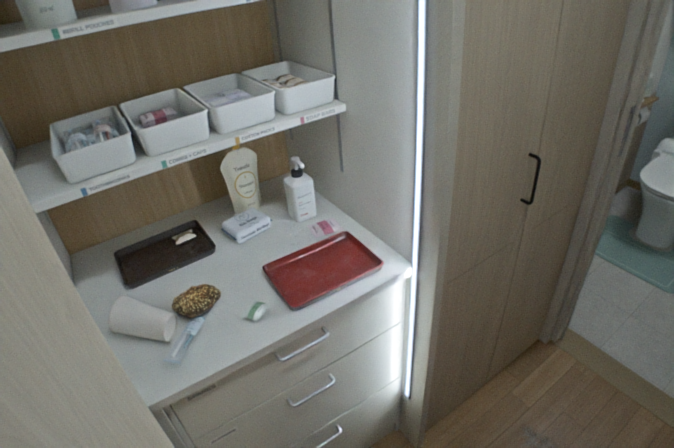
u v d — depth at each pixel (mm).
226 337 899
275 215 1290
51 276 465
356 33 913
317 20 1020
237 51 1220
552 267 1538
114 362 621
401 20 782
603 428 1467
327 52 1038
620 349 1757
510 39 832
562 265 1599
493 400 1625
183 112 1057
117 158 814
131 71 1075
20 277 363
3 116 941
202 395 863
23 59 916
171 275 1082
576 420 1509
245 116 939
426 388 1259
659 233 2255
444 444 1491
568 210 1393
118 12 727
